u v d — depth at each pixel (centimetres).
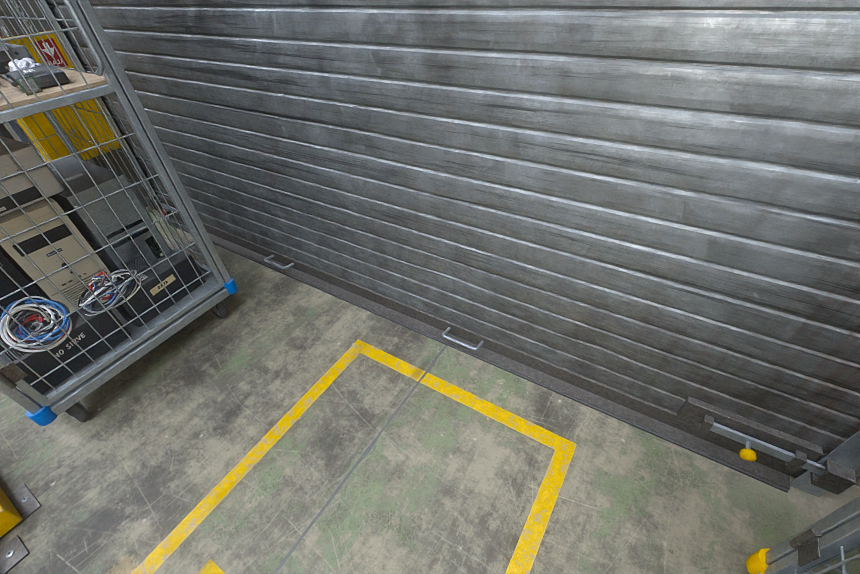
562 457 116.2
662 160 79.0
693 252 86.4
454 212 116.1
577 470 113.2
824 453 98.6
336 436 125.5
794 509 102.6
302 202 154.6
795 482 105.4
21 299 119.0
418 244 132.8
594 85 77.6
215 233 215.2
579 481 110.9
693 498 105.9
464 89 92.7
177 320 145.1
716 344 96.4
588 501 106.9
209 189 189.8
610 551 98.0
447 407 130.9
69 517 111.8
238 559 101.5
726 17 62.5
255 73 126.2
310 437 125.8
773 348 89.4
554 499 107.7
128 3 139.8
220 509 111.0
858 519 59.8
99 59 99.4
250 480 116.6
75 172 147.4
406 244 136.4
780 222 74.6
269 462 120.4
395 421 128.2
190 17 127.0
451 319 147.7
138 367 151.8
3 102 94.9
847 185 66.5
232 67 130.5
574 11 73.1
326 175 137.2
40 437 131.5
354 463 118.6
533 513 105.4
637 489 108.4
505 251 114.5
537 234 105.2
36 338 111.4
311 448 123.0
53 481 119.9
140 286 130.5
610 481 110.4
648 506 105.1
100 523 110.1
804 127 65.5
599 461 114.7
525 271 114.9
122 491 116.4
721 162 74.2
